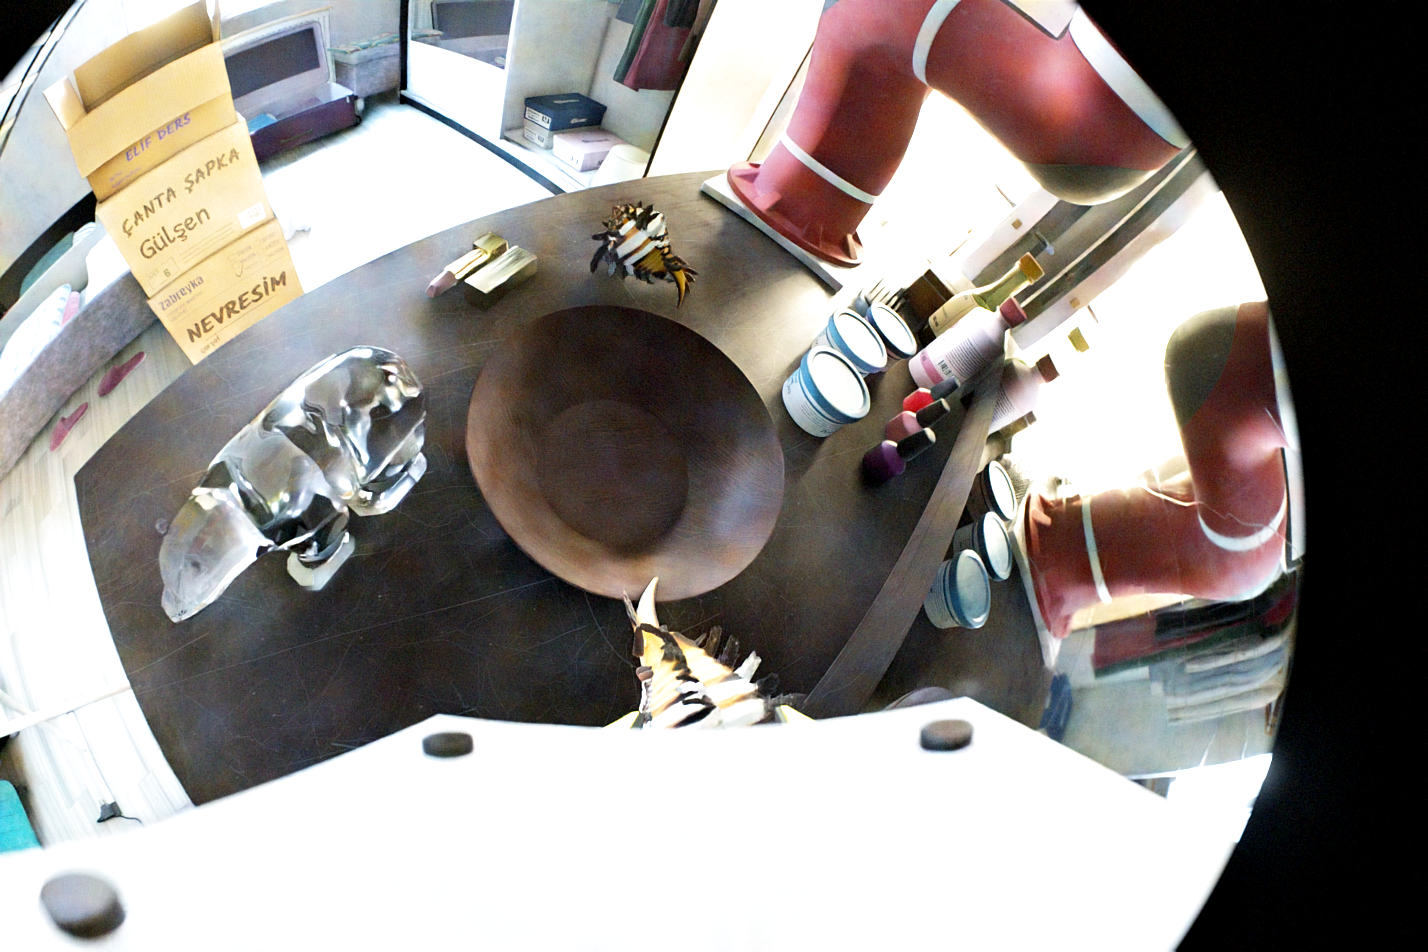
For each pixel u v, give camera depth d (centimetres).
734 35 61.7
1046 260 53.9
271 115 121.6
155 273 62.8
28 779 46.8
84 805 55.1
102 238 80.6
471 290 27.0
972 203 123.1
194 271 72.3
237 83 96.8
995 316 26.7
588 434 26.9
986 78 8.6
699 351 25.6
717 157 117.3
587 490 25.9
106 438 86.9
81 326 68.6
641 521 26.0
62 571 72.8
